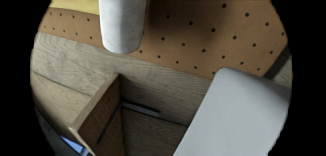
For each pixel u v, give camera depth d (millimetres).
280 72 217
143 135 547
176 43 205
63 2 142
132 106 389
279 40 160
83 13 202
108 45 149
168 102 352
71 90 436
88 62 317
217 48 195
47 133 1146
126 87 349
